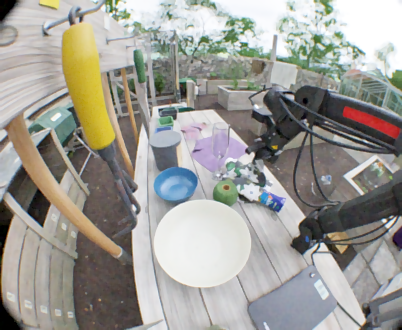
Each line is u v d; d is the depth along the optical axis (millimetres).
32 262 346
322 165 1991
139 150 710
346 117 168
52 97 1503
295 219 425
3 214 307
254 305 228
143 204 466
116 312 598
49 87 61
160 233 326
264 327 180
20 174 772
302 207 1419
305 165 1983
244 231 334
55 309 278
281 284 273
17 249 262
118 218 1277
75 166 1847
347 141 2750
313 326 148
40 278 339
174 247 345
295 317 184
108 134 105
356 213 177
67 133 1360
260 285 279
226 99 3480
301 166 1964
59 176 1155
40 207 877
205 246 362
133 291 775
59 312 291
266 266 318
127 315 604
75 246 926
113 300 673
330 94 181
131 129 2767
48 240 596
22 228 382
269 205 451
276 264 319
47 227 651
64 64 54
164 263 273
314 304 197
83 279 727
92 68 70
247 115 3378
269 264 321
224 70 4934
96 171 1786
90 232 229
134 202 168
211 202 391
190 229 394
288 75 1405
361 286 580
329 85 6380
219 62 4685
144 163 632
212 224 404
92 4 77
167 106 2559
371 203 148
